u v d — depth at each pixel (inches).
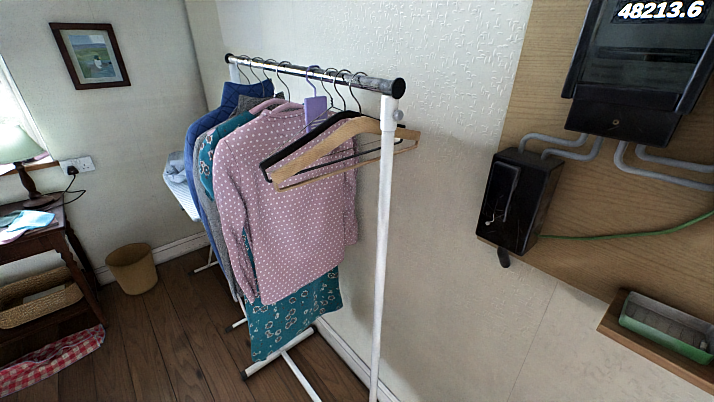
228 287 87.94
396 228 41.96
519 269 29.85
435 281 39.33
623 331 19.73
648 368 24.07
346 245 48.70
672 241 20.06
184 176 67.85
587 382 28.17
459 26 27.04
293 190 37.97
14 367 64.77
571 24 20.56
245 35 58.09
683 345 18.07
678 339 19.11
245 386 63.57
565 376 29.65
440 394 46.04
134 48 74.41
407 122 34.80
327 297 55.84
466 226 33.04
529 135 23.40
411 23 30.54
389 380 56.81
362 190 45.16
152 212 90.39
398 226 41.51
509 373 34.77
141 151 83.04
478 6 25.35
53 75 67.25
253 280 39.27
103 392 62.35
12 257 59.31
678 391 23.04
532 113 24.02
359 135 41.85
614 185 21.48
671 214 19.70
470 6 25.83
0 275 73.55
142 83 77.86
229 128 32.90
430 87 31.14
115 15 70.18
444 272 37.63
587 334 26.83
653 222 20.49
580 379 28.59
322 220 42.44
